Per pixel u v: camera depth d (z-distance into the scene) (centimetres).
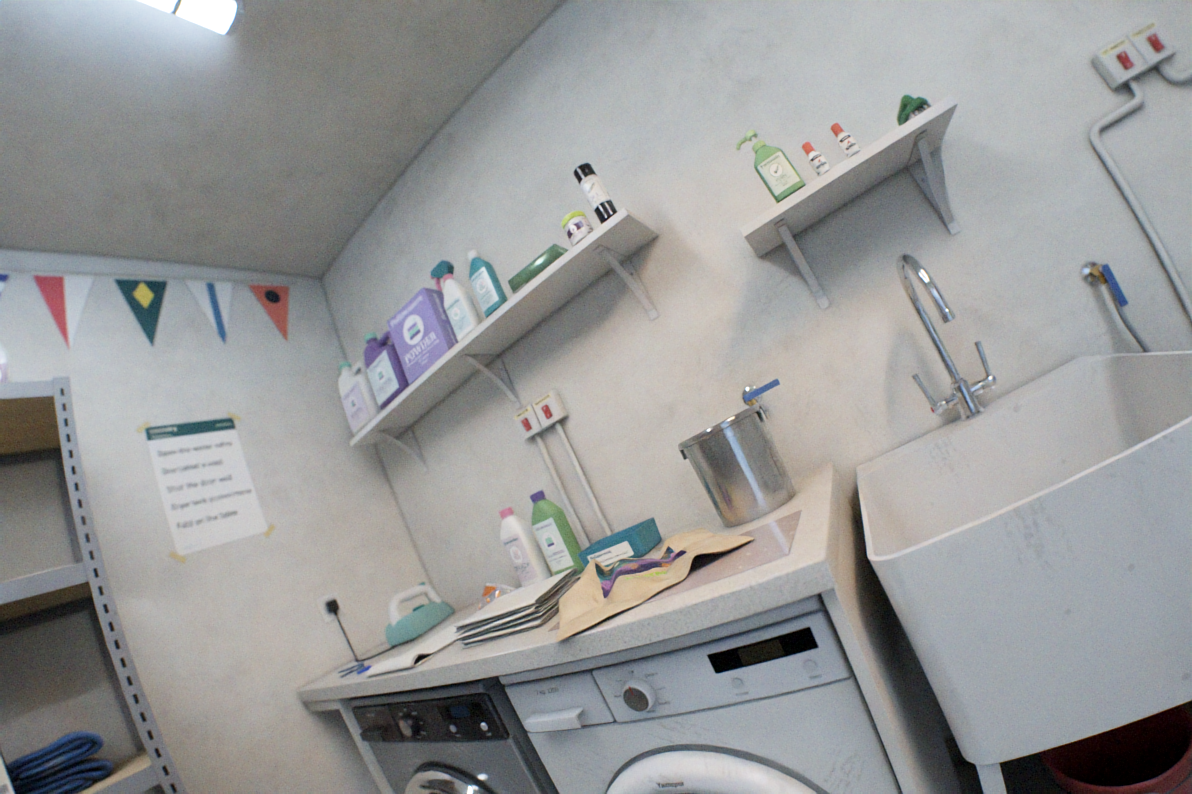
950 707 47.1
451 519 169.9
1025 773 77.5
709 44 108.0
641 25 116.1
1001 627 43.1
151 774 62.2
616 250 118.7
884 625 71.1
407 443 178.0
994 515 42.7
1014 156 78.6
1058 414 71.1
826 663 52.5
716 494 87.8
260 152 125.7
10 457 82.4
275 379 162.4
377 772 107.1
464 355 137.0
